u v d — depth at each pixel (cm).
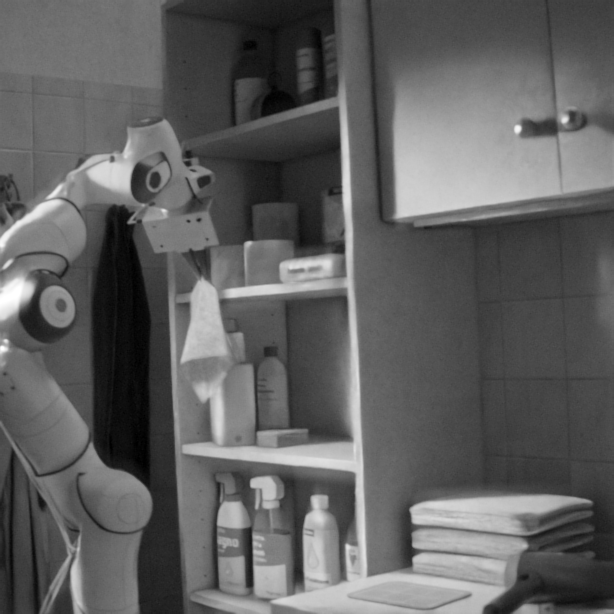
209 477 239.3
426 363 201.6
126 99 289.9
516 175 170.1
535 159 167.0
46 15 275.7
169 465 292.8
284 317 255.2
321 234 245.3
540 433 200.5
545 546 176.3
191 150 234.6
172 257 236.1
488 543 176.4
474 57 176.3
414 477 198.1
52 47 276.5
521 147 169.2
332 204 217.2
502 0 171.2
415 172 187.4
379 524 192.0
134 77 292.4
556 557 160.1
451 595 170.2
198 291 225.2
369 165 194.9
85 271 279.6
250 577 230.1
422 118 185.8
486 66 174.3
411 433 198.2
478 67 175.6
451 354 206.1
